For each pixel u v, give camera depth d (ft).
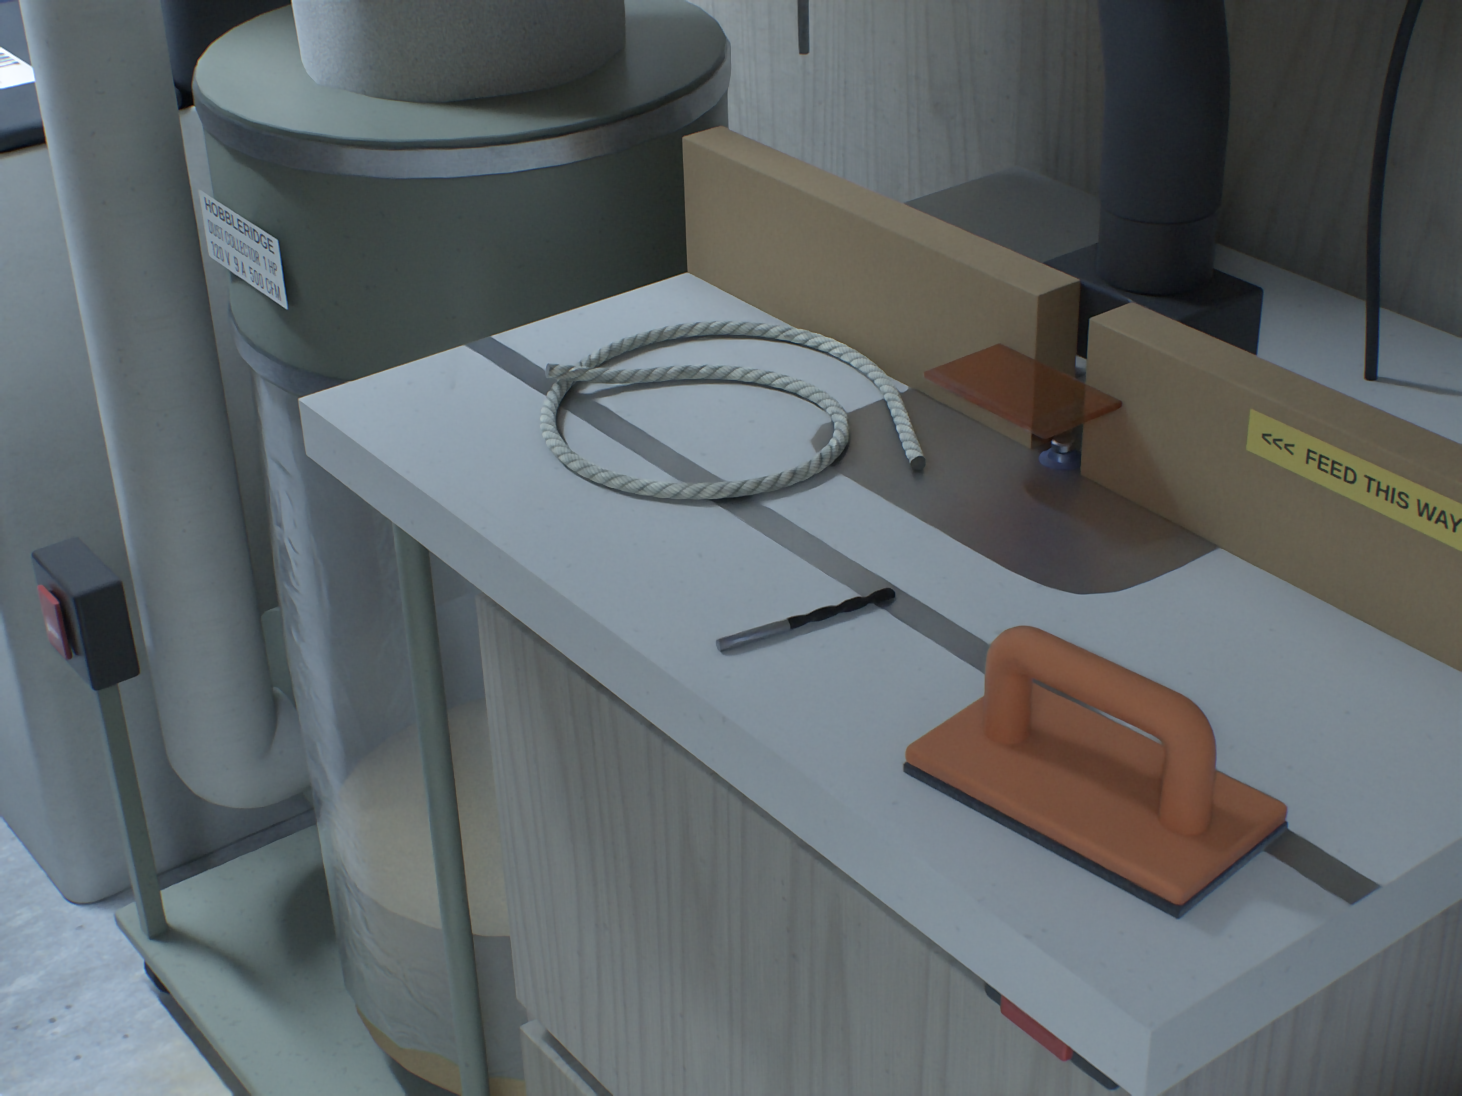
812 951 3.615
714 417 3.979
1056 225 4.711
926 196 4.876
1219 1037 2.693
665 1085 4.273
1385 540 3.242
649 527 3.642
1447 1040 3.506
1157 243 3.625
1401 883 2.828
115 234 5.623
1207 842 2.813
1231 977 2.660
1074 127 4.928
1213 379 3.419
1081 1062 3.017
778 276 4.286
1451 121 4.111
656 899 4.030
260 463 7.146
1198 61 3.496
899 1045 3.485
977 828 2.925
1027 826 2.899
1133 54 3.516
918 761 3.001
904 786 3.009
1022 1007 2.790
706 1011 4.015
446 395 4.087
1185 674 3.224
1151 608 3.382
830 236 4.105
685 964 4.021
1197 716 2.769
